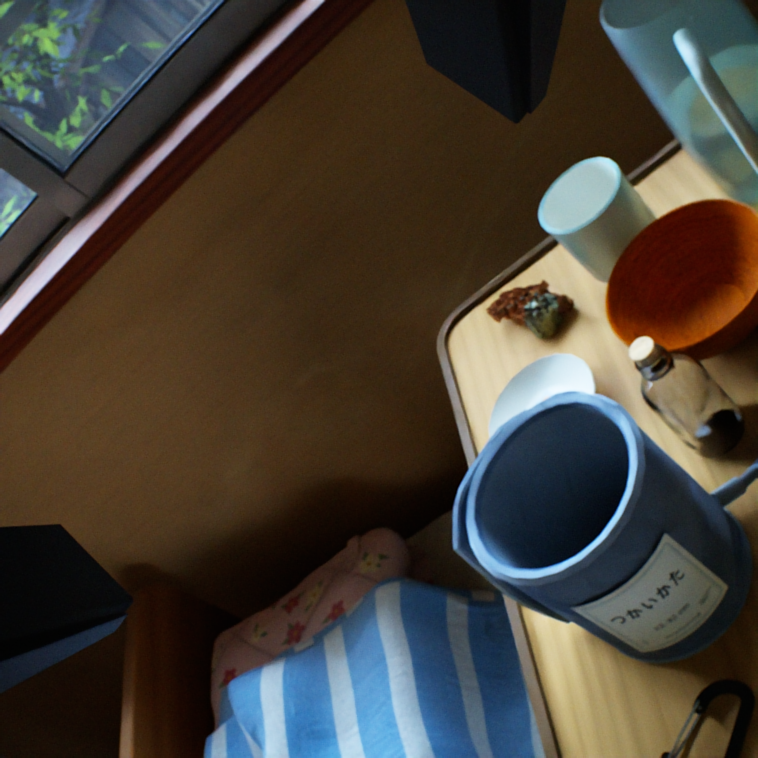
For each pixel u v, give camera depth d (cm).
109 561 134.0
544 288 70.7
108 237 95.0
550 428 47.7
